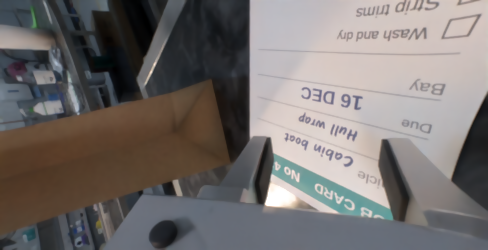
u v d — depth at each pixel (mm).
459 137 125
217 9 248
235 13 228
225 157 294
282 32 189
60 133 214
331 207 191
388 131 146
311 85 179
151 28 1666
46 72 1816
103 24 2093
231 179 94
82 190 221
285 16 184
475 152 124
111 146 251
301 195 213
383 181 101
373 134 153
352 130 163
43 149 216
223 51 256
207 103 286
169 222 58
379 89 145
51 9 1277
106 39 2080
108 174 237
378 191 160
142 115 251
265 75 214
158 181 249
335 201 187
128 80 1999
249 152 108
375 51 142
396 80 137
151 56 418
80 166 235
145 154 259
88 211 3994
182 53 328
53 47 1542
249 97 240
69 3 5513
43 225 4247
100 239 3967
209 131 287
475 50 116
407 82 134
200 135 286
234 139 278
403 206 82
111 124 237
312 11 166
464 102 121
